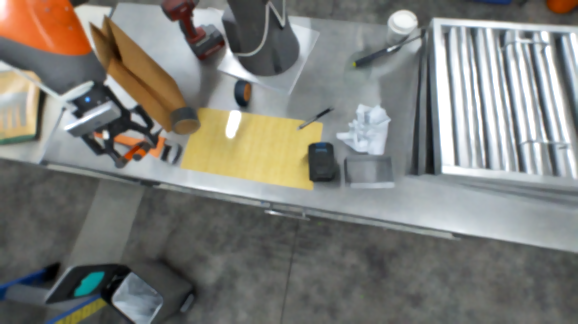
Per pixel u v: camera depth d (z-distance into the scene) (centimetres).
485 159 66.8
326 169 77.6
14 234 176.5
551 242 73.0
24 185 187.6
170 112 86.0
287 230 166.5
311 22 102.9
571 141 64.1
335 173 83.2
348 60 96.2
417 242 159.4
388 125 87.2
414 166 78.0
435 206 78.0
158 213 175.0
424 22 211.1
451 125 70.2
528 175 61.6
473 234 75.0
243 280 158.7
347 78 93.8
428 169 70.4
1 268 169.8
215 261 163.2
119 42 64.8
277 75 94.3
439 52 73.6
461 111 68.6
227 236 167.6
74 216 177.9
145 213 175.5
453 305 147.6
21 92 97.7
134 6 111.9
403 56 95.3
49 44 43.5
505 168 62.8
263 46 83.8
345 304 151.2
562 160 63.5
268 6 67.5
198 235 168.9
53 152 91.9
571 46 72.9
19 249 173.1
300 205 80.7
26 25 41.2
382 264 156.8
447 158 63.9
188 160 87.4
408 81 91.9
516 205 76.6
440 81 70.7
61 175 188.3
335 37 99.9
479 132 66.6
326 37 100.1
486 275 151.3
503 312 145.0
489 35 75.1
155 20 108.5
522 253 153.7
